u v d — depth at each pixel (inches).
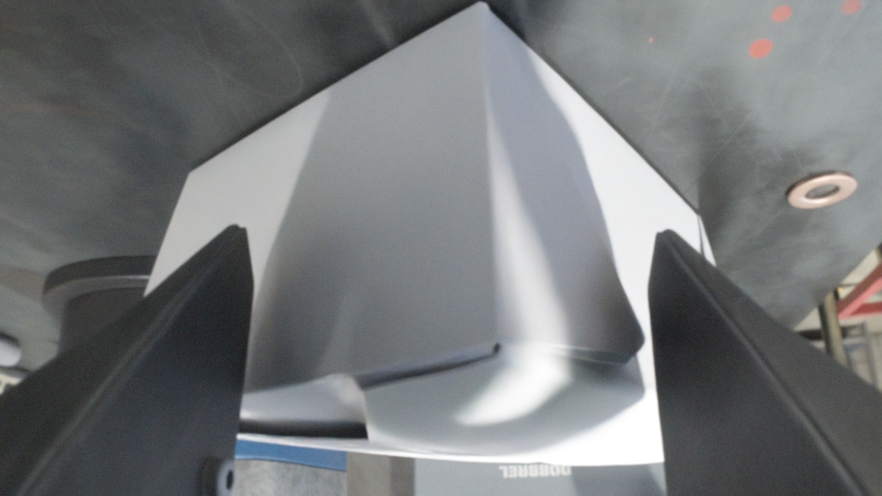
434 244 3.37
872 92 5.04
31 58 4.47
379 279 3.53
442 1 4.20
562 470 15.31
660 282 3.83
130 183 6.44
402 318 3.28
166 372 2.85
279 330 3.95
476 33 3.99
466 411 3.69
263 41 4.52
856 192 6.82
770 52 4.64
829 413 2.28
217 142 5.78
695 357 3.28
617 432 4.97
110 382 2.44
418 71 4.23
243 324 3.87
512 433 4.46
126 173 6.24
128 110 5.23
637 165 5.84
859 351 158.48
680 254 3.59
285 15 4.28
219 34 4.42
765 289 10.04
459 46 4.05
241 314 3.83
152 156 5.96
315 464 9.18
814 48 4.56
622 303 3.91
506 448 5.22
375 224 3.78
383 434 4.14
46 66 4.58
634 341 3.80
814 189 6.77
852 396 2.37
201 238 5.30
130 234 7.65
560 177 3.95
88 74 4.73
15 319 11.23
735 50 4.64
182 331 3.01
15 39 4.24
